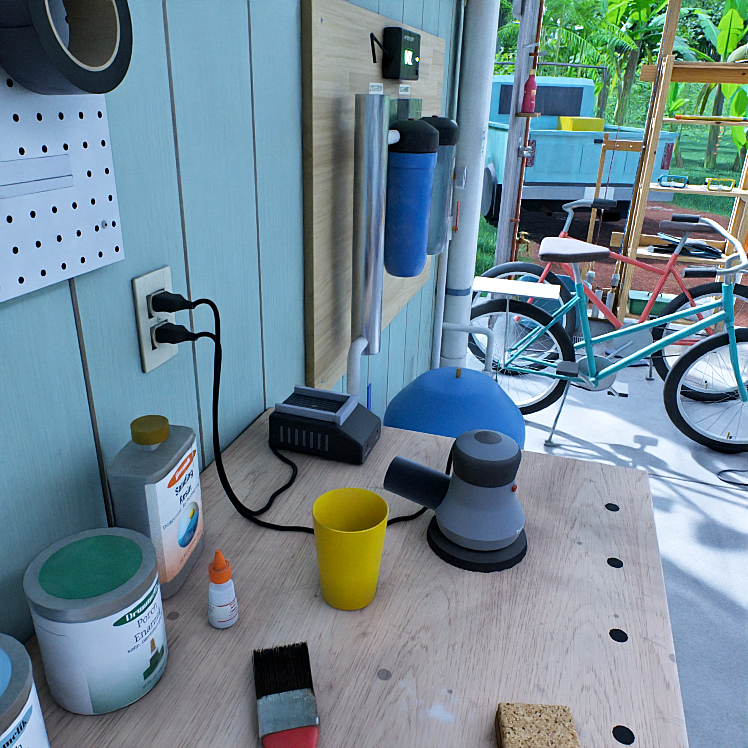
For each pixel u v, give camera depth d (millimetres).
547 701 601
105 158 630
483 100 2220
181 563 711
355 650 649
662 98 3716
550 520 857
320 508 701
